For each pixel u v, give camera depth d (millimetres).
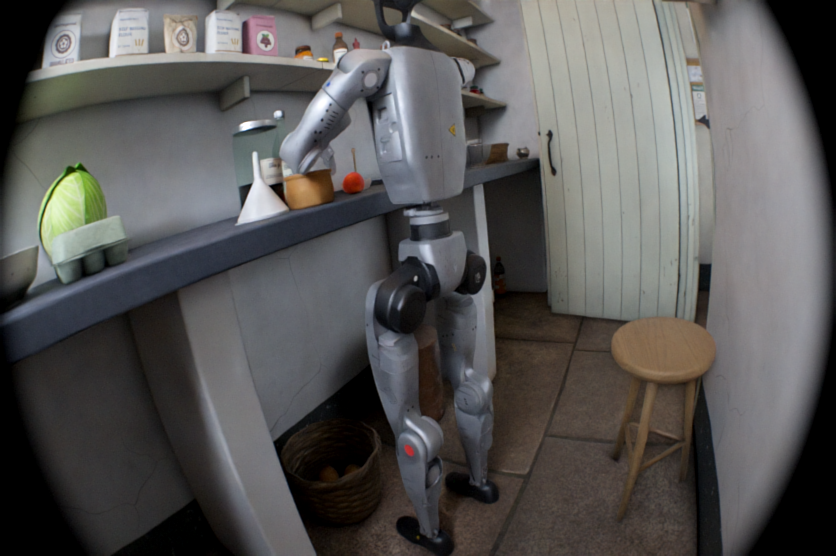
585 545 811
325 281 1465
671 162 1638
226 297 613
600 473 1055
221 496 710
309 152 705
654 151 1691
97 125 673
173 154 900
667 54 1523
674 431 1102
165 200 889
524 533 916
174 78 754
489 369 1712
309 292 1390
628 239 1907
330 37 1432
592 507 933
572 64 1869
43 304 292
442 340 1015
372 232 1716
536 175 2555
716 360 897
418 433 835
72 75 448
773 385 434
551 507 984
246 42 999
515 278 2814
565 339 2000
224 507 730
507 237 2775
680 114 1577
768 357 480
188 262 501
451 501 1099
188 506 879
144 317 682
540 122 2098
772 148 446
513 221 2723
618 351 860
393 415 852
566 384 1602
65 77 435
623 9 1567
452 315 964
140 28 658
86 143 651
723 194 854
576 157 2007
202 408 596
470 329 983
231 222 845
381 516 1071
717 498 611
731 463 583
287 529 694
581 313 2197
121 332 765
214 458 644
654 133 1666
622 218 1906
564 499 999
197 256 515
